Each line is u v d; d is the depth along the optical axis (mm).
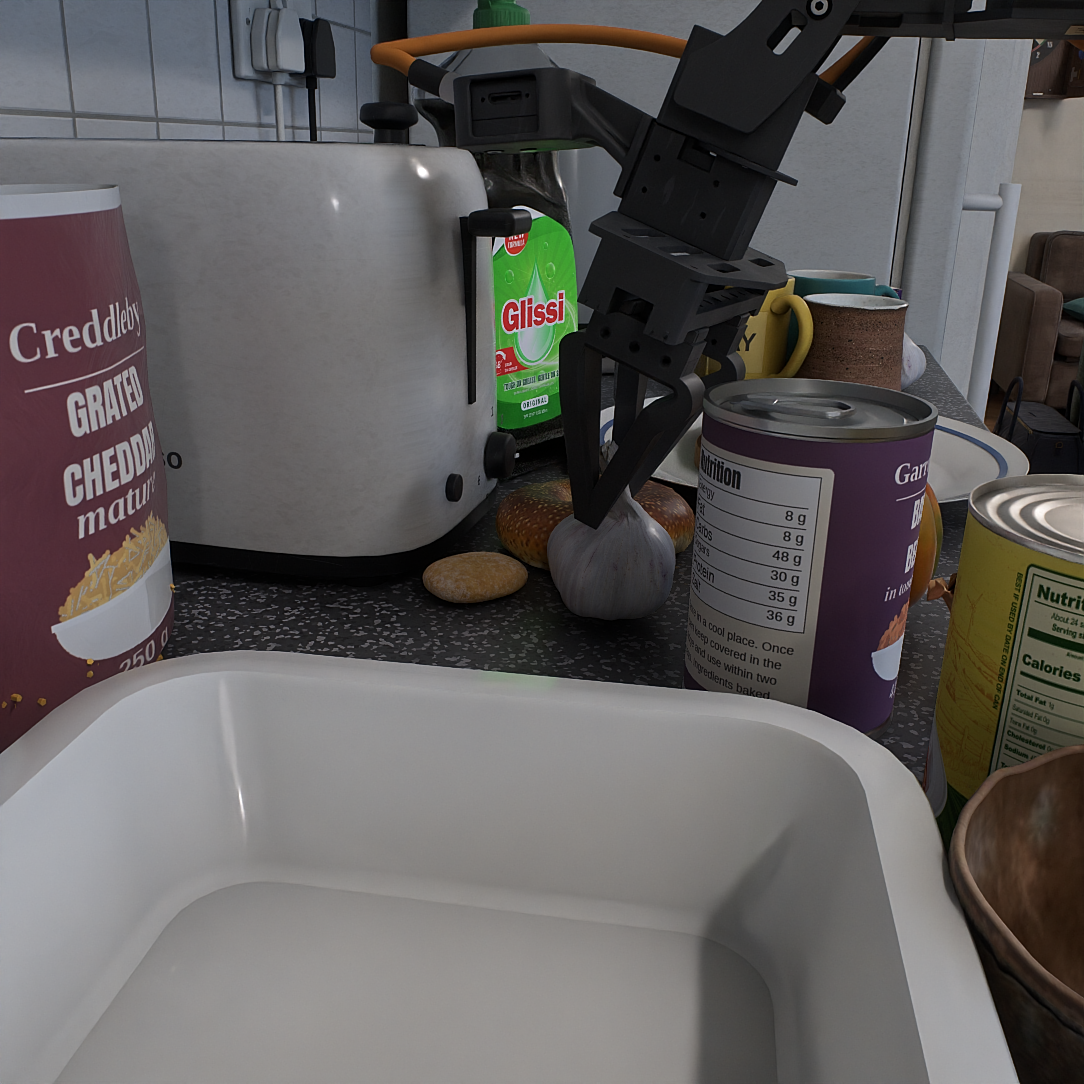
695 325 361
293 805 275
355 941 255
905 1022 168
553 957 251
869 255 1136
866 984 190
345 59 1093
